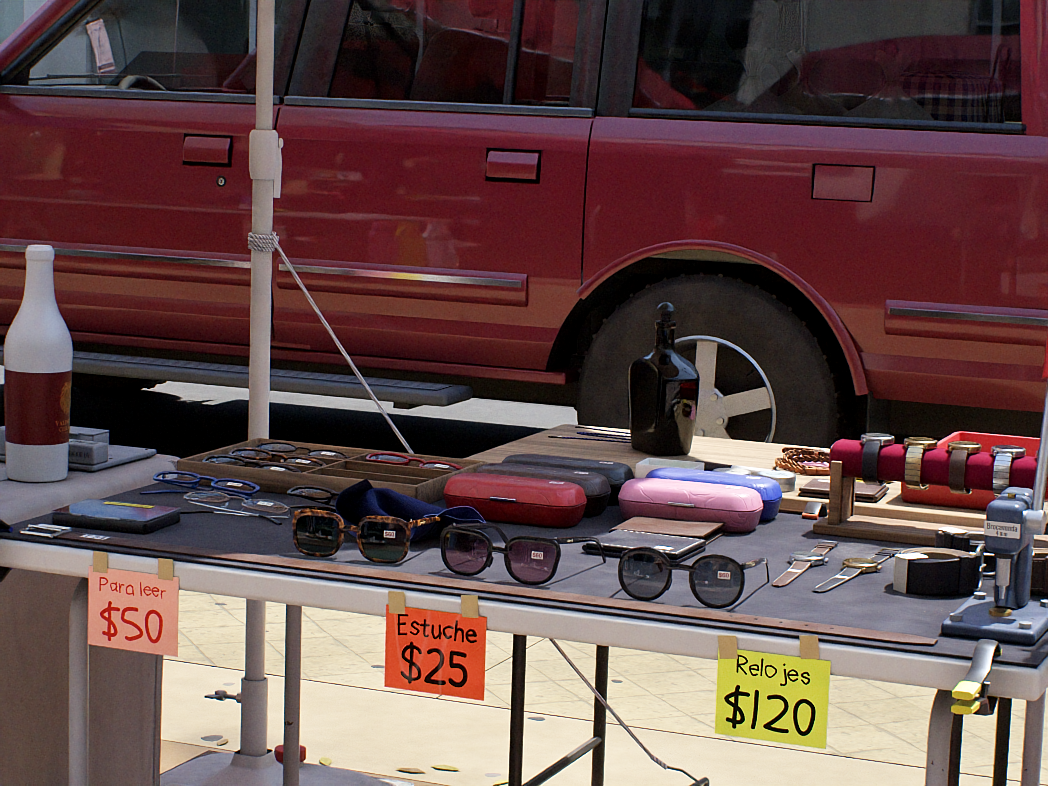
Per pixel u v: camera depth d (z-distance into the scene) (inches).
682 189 249.75
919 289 241.23
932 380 242.72
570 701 193.11
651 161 251.01
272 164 146.86
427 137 260.71
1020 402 240.39
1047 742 185.43
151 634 100.42
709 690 197.81
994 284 238.27
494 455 141.91
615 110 254.01
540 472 112.12
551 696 194.44
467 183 258.95
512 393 276.48
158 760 125.62
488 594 94.86
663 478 112.64
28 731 113.57
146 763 124.08
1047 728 189.39
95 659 119.04
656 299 253.29
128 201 275.29
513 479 110.05
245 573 98.43
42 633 113.69
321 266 266.38
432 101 261.46
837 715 191.40
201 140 270.72
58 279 280.91
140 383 348.48
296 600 97.61
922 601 96.03
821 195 244.20
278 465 116.76
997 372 240.03
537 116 256.82
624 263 252.75
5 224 282.16
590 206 253.73
